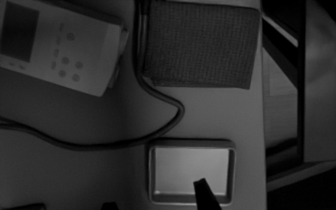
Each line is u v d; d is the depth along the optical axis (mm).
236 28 377
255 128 421
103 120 428
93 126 431
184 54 388
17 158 450
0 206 473
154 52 389
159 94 407
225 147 411
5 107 429
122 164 445
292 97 1179
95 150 434
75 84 378
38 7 355
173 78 396
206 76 394
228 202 435
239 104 413
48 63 373
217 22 376
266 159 1252
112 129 431
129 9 387
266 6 1096
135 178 450
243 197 450
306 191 1282
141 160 442
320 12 369
